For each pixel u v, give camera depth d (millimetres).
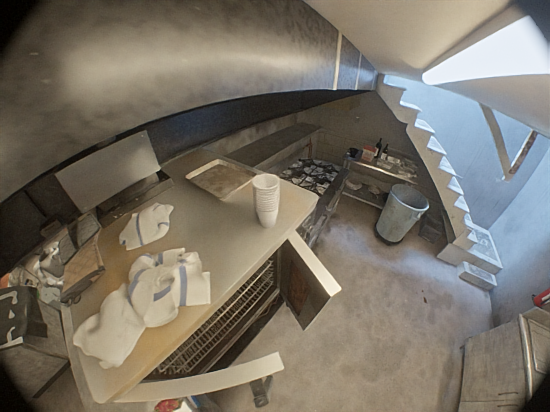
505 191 1519
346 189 2924
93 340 224
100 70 82
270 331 1524
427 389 887
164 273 383
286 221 609
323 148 3243
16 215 326
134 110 123
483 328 1138
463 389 680
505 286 1196
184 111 918
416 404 813
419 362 1110
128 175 594
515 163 910
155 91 132
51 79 54
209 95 186
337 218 2759
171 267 413
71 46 54
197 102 177
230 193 697
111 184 544
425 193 2478
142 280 357
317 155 3411
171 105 153
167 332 319
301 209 657
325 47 360
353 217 2773
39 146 64
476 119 1436
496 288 1342
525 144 760
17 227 334
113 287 382
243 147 1458
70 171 391
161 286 391
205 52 152
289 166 2234
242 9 151
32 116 52
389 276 1928
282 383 1145
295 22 235
